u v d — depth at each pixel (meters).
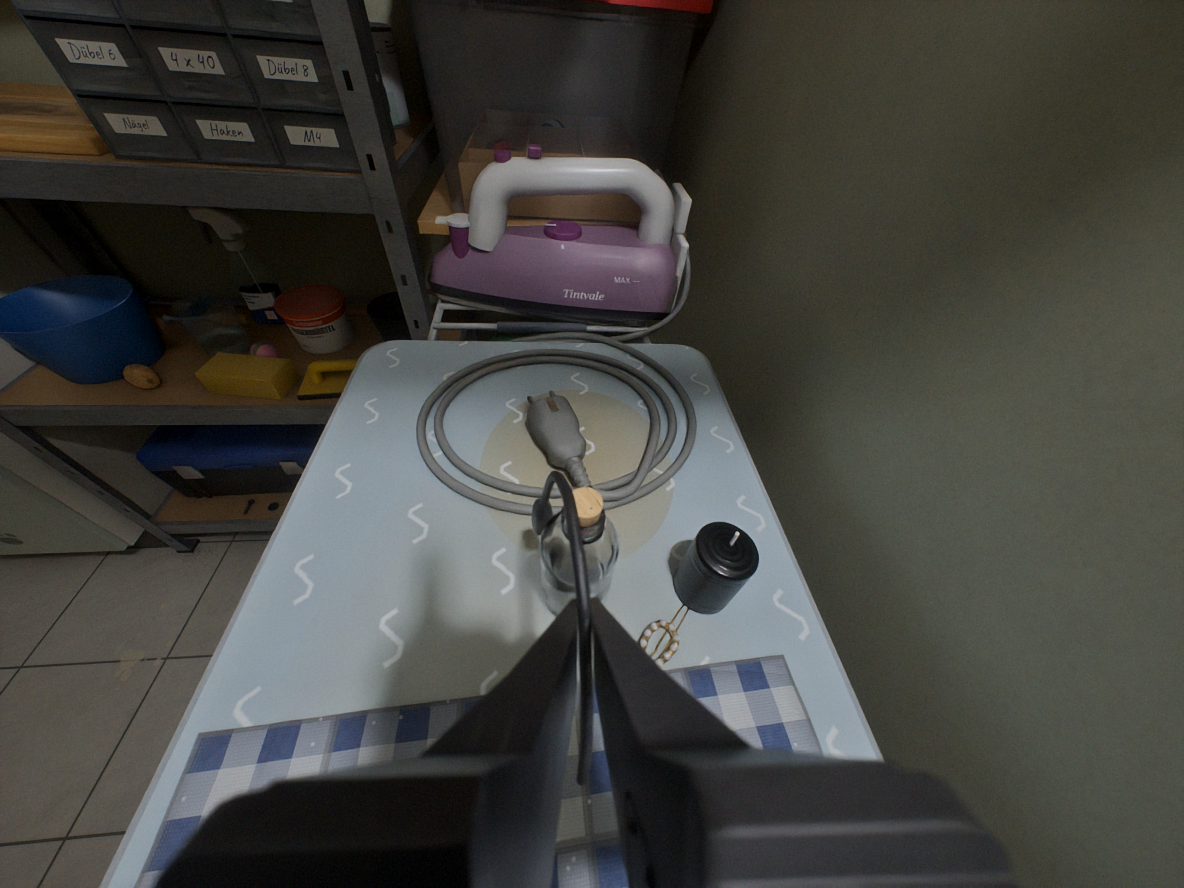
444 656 0.218
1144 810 0.147
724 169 0.488
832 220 0.305
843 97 0.293
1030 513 0.182
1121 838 0.153
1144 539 0.147
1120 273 0.152
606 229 0.450
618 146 0.659
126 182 0.487
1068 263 0.168
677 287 0.434
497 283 0.441
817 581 0.326
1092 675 0.161
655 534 0.277
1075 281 0.165
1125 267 0.151
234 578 1.082
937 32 0.223
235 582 1.076
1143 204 0.146
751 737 0.201
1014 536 0.188
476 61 0.736
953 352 0.215
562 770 0.084
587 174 0.385
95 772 0.811
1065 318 0.169
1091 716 0.162
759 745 0.199
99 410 0.737
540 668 0.081
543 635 0.094
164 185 0.492
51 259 0.871
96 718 0.868
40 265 0.840
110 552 1.105
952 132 0.215
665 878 0.051
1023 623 0.185
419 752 0.189
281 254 0.958
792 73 0.353
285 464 1.008
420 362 0.381
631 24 0.712
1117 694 0.154
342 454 0.303
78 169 0.474
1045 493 0.176
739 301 0.453
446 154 0.818
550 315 0.454
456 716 0.199
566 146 0.654
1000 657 0.194
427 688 0.208
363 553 0.253
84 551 0.992
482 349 0.401
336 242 0.947
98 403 0.746
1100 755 0.159
